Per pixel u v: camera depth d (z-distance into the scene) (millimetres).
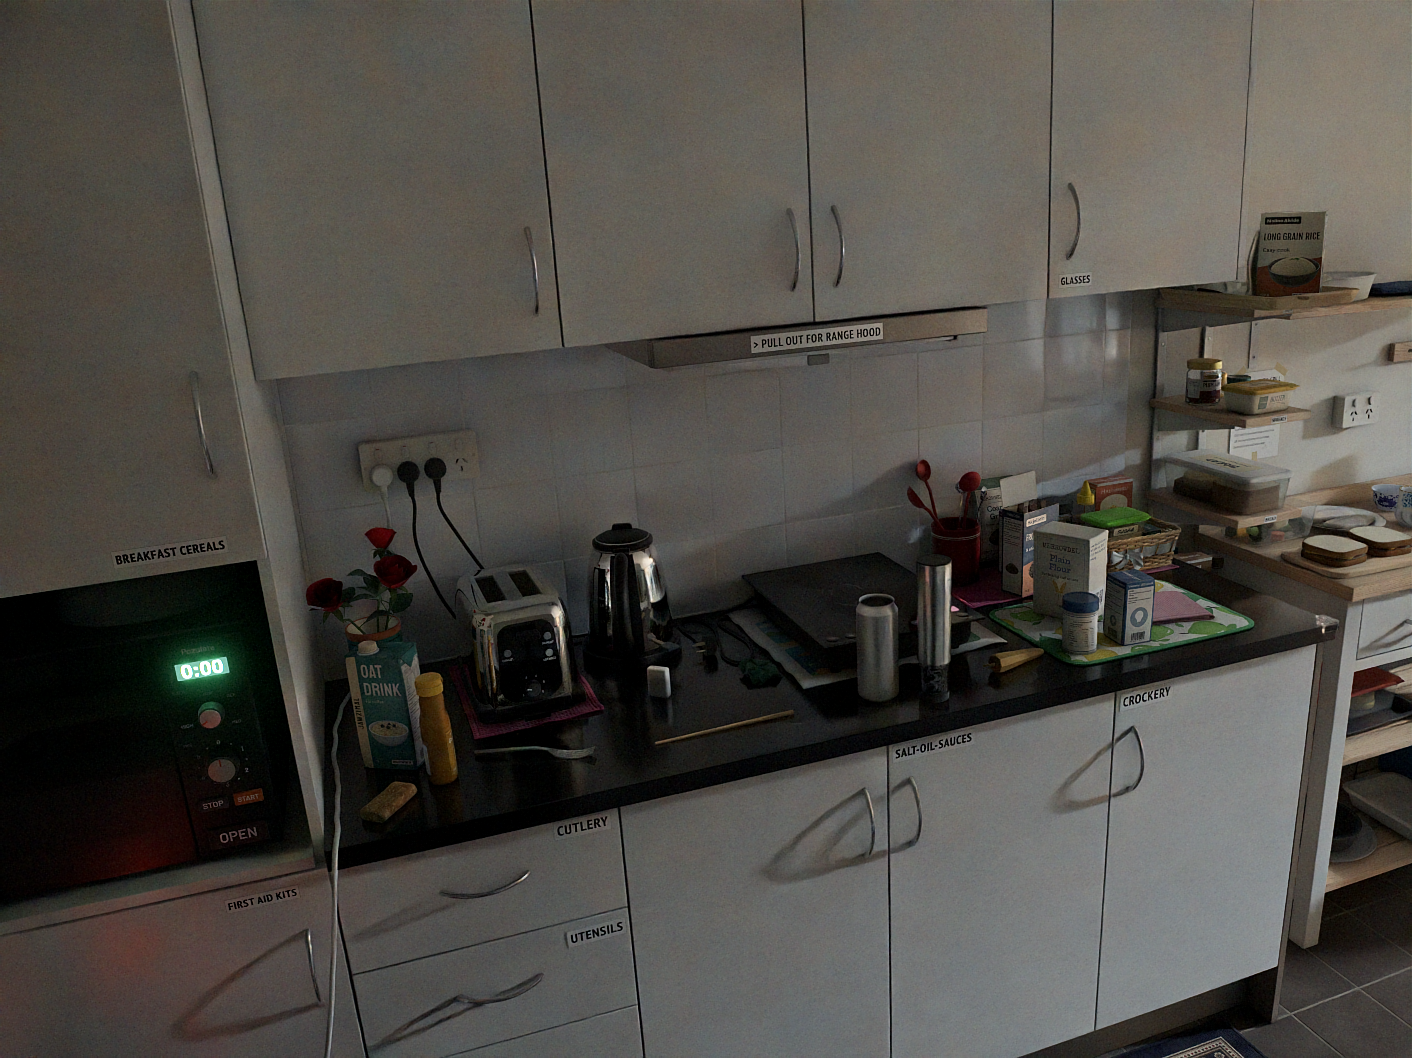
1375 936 2434
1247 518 2219
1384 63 2382
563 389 1977
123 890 1398
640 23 1558
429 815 1508
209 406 1268
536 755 1656
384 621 1806
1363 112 2397
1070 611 1848
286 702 1407
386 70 1469
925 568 1677
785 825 1683
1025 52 1758
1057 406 2326
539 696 1755
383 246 1526
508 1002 1607
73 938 1376
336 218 1497
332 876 1427
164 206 1200
